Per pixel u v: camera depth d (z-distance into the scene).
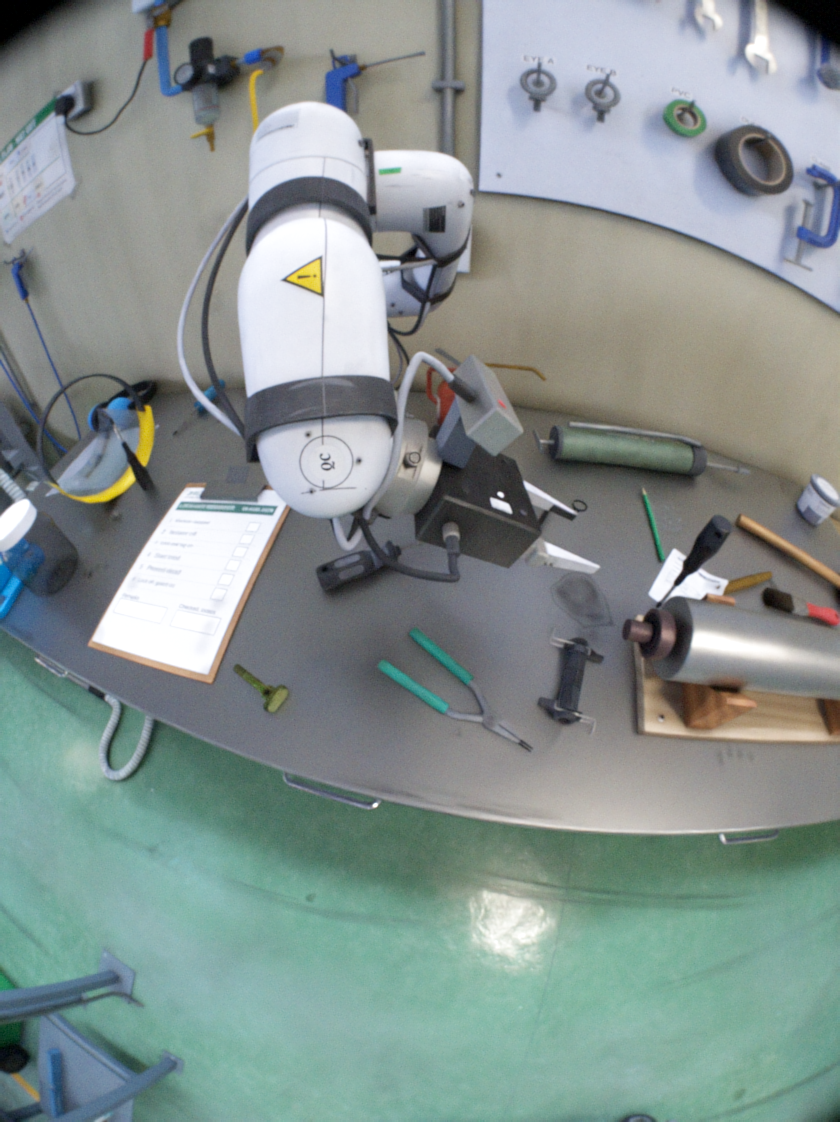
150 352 0.736
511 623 0.421
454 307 0.584
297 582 0.456
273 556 0.481
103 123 0.219
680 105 0.162
